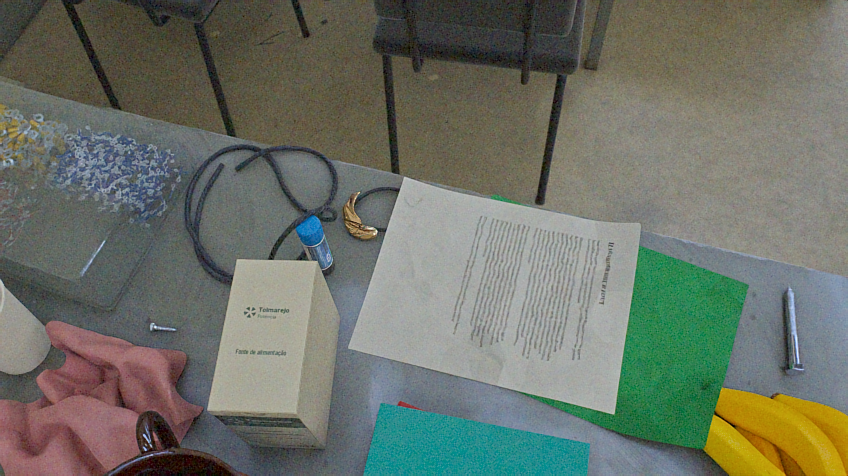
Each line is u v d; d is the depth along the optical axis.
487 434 0.585
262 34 2.126
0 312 0.650
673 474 0.661
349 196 0.815
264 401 0.573
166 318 0.761
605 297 0.746
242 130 1.954
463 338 0.733
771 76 1.962
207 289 0.775
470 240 0.788
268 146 0.865
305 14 2.158
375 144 1.910
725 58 2.001
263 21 2.152
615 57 2.020
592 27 2.080
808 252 1.699
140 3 1.500
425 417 0.594
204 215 0.821
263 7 2.181
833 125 1.873
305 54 2.079
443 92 1.987
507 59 1.432
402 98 1.983
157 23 1.561
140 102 2.019
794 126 1.877
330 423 0.698
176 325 0.756
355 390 0.713
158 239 0.809
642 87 1.964
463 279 0.765
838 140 1.850
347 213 0.799
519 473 0.569
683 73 1.981
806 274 0.752
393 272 0.774
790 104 1.913
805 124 1.879
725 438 0.634
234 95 2.016
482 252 0.780
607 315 0.736
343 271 0.778
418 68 1.459
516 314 0.744
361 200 0.822
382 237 0.797
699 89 1.951
